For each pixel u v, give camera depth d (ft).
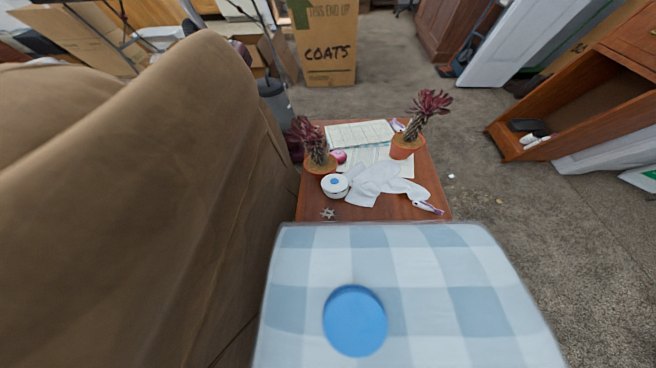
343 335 0.455
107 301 0.363
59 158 0.337
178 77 0.566
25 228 0.287
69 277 0.316
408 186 1.249
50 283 0.298
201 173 0.608
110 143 0.398
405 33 7.022
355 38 3.882
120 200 0.393
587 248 2.526
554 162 3.300
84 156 0.361
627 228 2.643
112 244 0.372
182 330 0.639
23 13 3.967
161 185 0.474
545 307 2.189
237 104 0.819
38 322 0.284
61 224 0.317
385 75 5.350
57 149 0.342
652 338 1.994
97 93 0.604
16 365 0.265
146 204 0.437
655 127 2.242
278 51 4.375
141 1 5.518
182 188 0.533
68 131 0.372
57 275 0.305
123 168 0.407
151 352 0.525
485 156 3.527
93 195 0.358
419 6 7.237
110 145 0.397
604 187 3.023
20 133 0.446
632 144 2.388
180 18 6.117
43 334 0.288
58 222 0.315
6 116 0.449
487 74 4.349
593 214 2.792
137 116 0.453
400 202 1.281
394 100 4.646
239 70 0.843
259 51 4.419
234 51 0.825
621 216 2.744
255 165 1.162
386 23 7.709
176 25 6.148
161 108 0.505
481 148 3.619
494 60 4.023
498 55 3.903
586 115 2.748
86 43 4.623
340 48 4.088
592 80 2.538
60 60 4.818
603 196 2.935
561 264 2.435
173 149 0.515
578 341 2.016
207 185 0.647
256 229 1.286
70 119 0.519
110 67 5.280
